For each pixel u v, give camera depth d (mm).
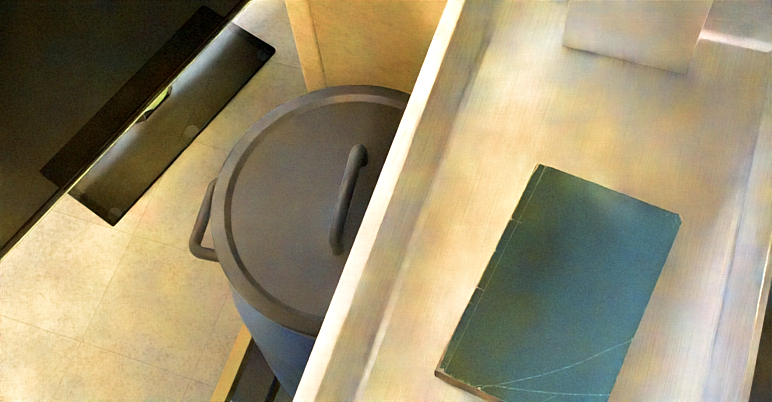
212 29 1736
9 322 1584
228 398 1346
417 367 671
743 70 757
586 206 695
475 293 674
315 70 1131
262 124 1004
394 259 673
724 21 757
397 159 615
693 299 677
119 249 1629
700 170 721
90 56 1500
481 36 779
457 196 727
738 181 715
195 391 1508
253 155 992
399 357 675
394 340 681
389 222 620
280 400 1330
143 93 1667
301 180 975
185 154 1702
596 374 638
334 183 971
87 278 1609
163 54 1654
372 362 674
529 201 702
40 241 1647
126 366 1535
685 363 658
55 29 1404
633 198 694
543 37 785
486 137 748
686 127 738
